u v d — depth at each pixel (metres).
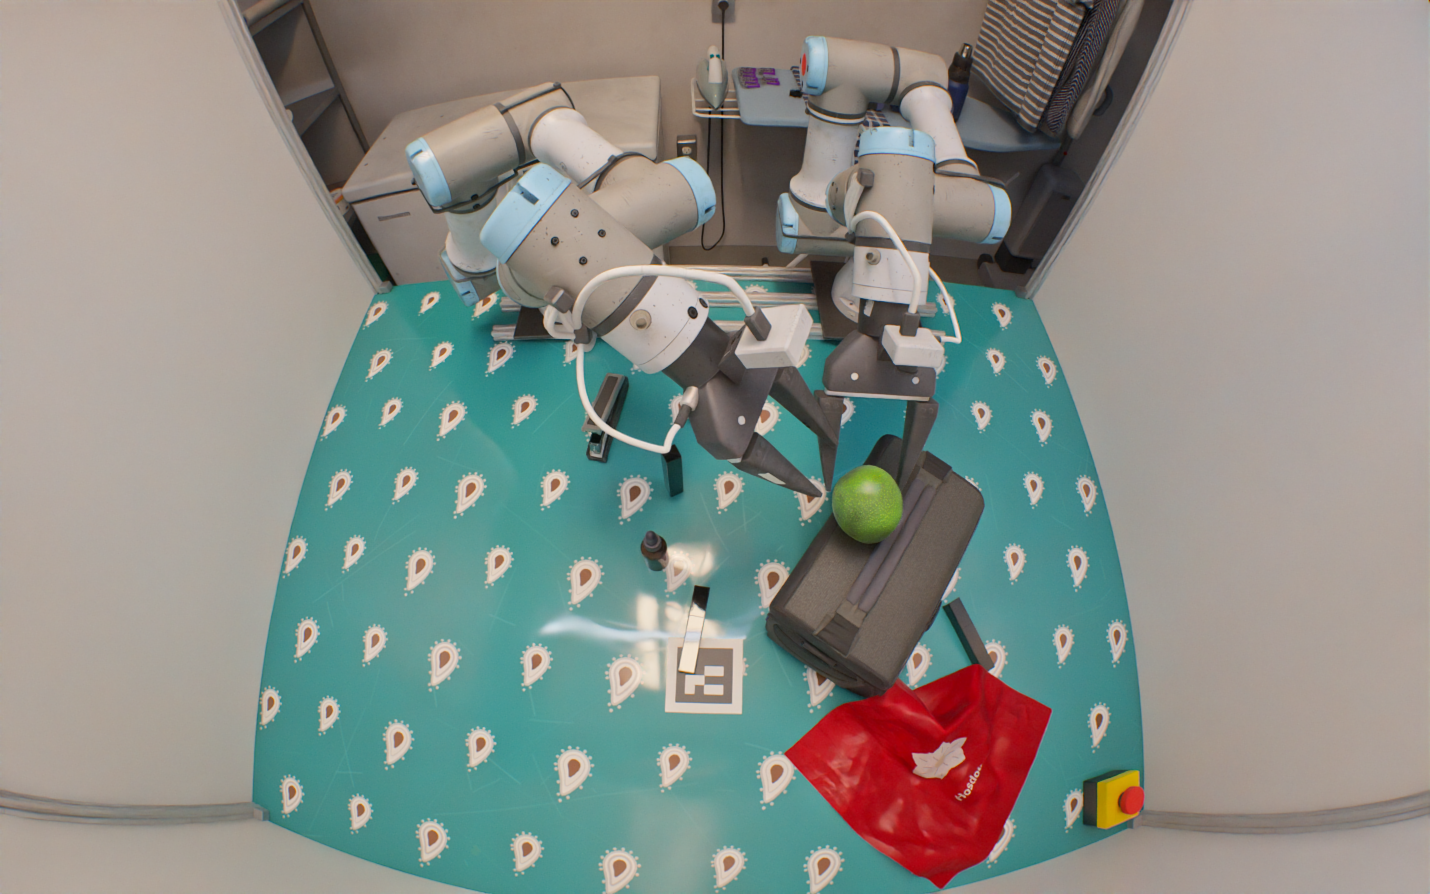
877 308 0.384
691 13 1.261
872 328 0.392
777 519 0.687
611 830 0.509
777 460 0.371
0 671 0.143
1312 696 0.229
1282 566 0.318
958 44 1.261
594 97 1.308
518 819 0.512
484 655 0.607
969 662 0.588
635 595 0.644
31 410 0.224
